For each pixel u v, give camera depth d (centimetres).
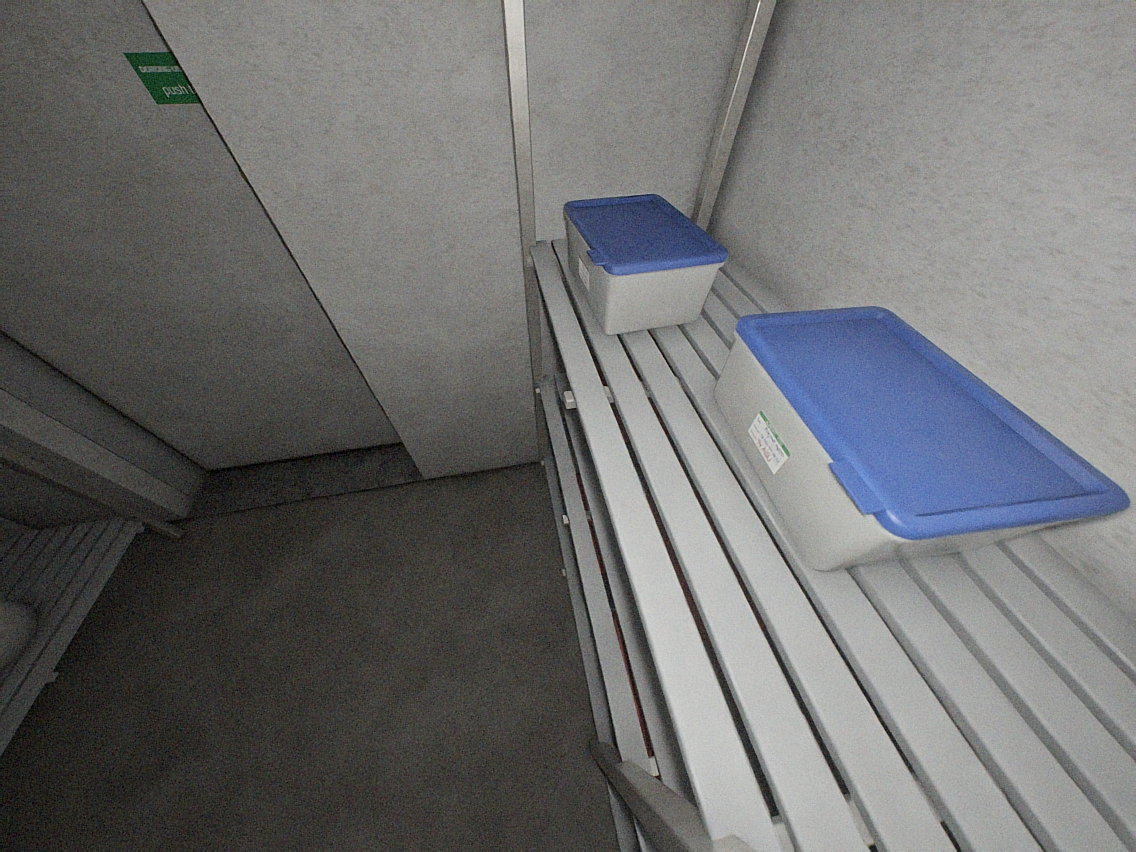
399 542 130.4
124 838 83.9
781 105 56.8
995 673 27.0
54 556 110.8
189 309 97.0
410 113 60.7
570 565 108.6
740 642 27.8
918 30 38.5
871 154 44.9
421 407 114.3
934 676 26.6
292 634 111.2
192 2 48.1
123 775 90.8
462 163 67.4
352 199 68.4
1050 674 26.5
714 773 23.0
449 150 65.5
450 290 86.2
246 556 127.0
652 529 33.8
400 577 122.4
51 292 87.8
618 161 72.1
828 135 50.0
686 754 23.7
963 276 37.8
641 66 61.8
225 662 106.5
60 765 92.0
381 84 57.4
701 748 23.8
